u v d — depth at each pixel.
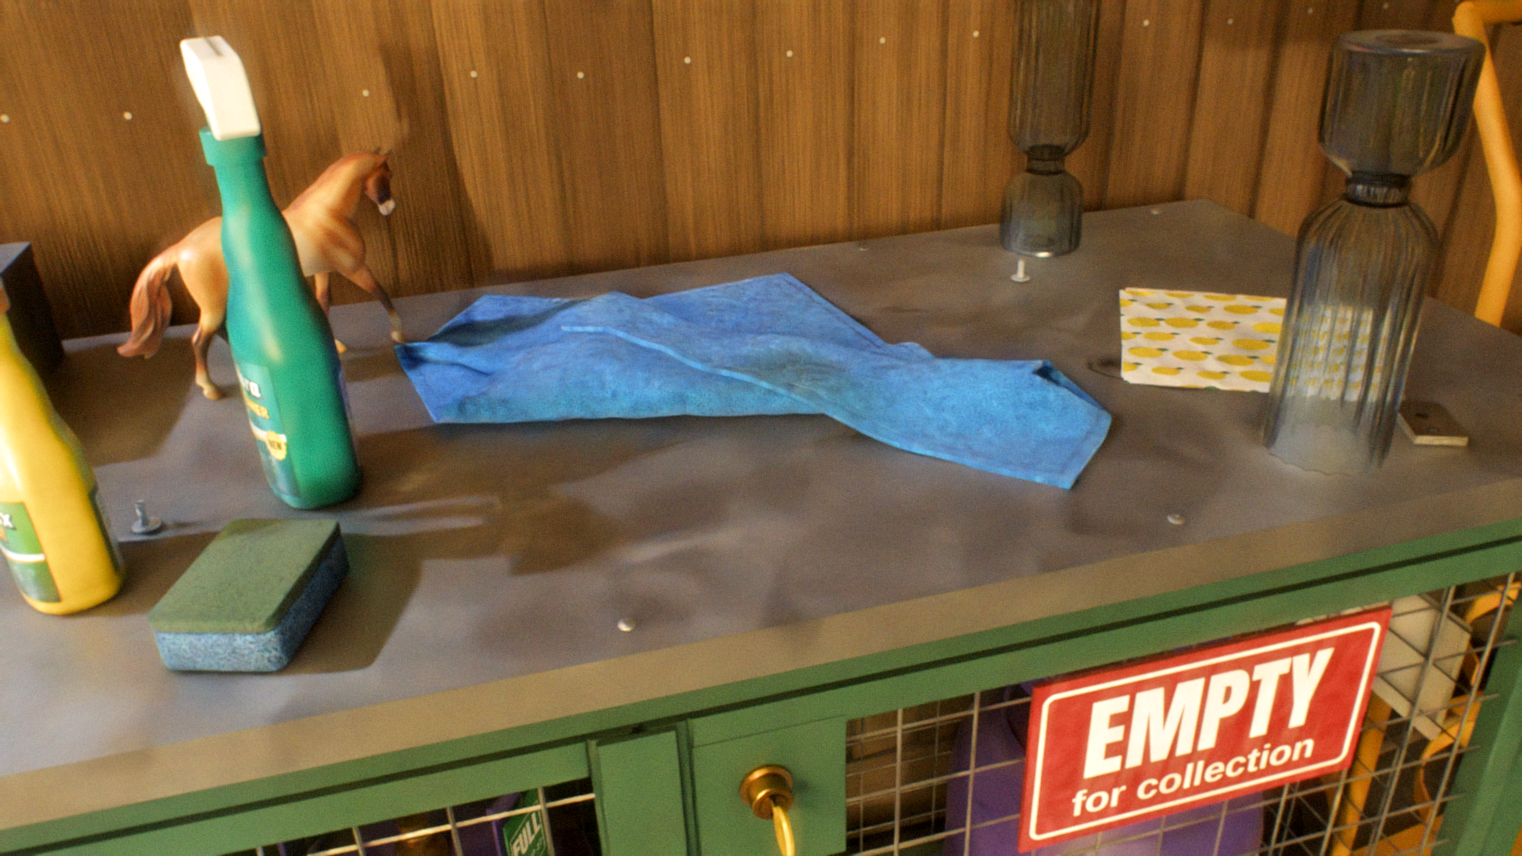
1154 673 0.716
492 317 0.973
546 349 0.855
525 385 0.805
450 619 0.599
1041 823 0.752
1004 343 0.892
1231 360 0.842
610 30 1.072
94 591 0.614
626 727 0.629
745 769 0.658
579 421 0.800
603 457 0.751
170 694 0.553
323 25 1.001
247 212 0.650
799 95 1.145
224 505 0.714
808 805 0.685
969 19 1.154
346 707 0.540
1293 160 1.330
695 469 0.732
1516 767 0.873
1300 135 1.318
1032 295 0.981
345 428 0.696
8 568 0.659
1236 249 1.067
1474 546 0.750
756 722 0.645
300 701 0.545
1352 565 0.722
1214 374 0.821
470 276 1.142
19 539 0.588
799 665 0.599
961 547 0.641
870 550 0.641
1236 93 1.273
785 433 0.771
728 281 1.042
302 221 0.853
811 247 1.119
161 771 0.526
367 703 0.542
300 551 0.600
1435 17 1.291
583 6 1.054
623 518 0.682
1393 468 0.699
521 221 1.128
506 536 0.669
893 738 1.575
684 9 1.078
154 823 0.577
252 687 0.555
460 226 1.118
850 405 0.762
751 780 0.659
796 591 0.609
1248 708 0.756
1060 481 0.693
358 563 0.650
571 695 0.569
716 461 0.740
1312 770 0.804
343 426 0.694
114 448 0.791
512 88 1.072
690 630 0.583
